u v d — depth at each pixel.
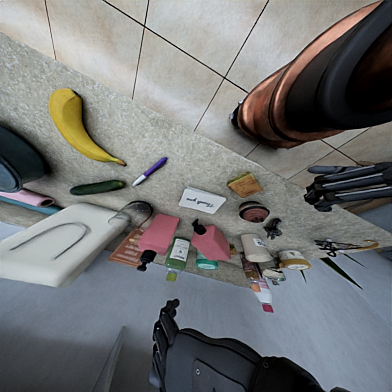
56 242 0.257
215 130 0.879
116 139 0.218
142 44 0.638
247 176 0.205
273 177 0.228
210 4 0.530
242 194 0.234
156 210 0.357
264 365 0.074
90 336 0.269
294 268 0.392
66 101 0.165
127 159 0.245
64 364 0.232
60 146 0.245
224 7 0.531
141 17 0.579
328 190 0.120
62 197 0.379
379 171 0.102
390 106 0.245
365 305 0.811
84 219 0.326
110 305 0.320
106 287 0.345
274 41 0.575
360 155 0.863
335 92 0.272
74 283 0.325
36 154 0.252
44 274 0.210
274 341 0.412
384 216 0.697
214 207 0.293
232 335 0.377
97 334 0.275
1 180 0.233
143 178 0.263
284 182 0.232
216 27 0.570
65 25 0.629
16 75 0.171
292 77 0.366
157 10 0.559
